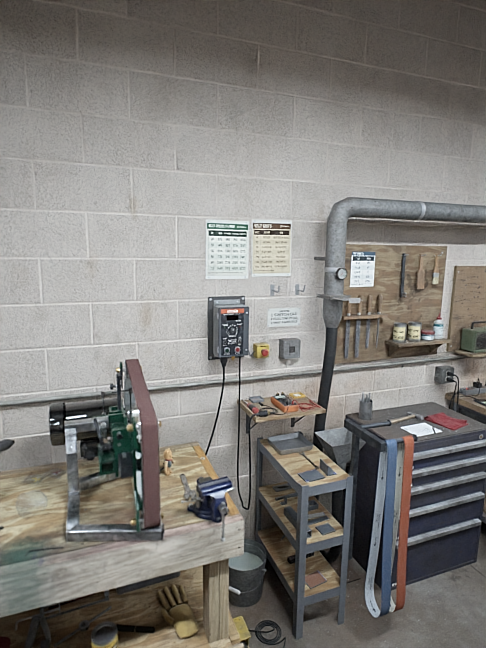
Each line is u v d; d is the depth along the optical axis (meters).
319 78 2.142
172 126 1.932
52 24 1.702
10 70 1.679
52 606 1.676
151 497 1.312
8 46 1.664
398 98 2.323
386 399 2.660
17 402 1.868
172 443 2.197
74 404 1.739
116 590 1.753
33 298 1.849
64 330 1.916
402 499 1.857
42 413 1.943
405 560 1.915
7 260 1.789
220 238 2.097
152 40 1.841
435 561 2.385
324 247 2.318
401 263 2.497
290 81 2.091
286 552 2.269
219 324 2.046
